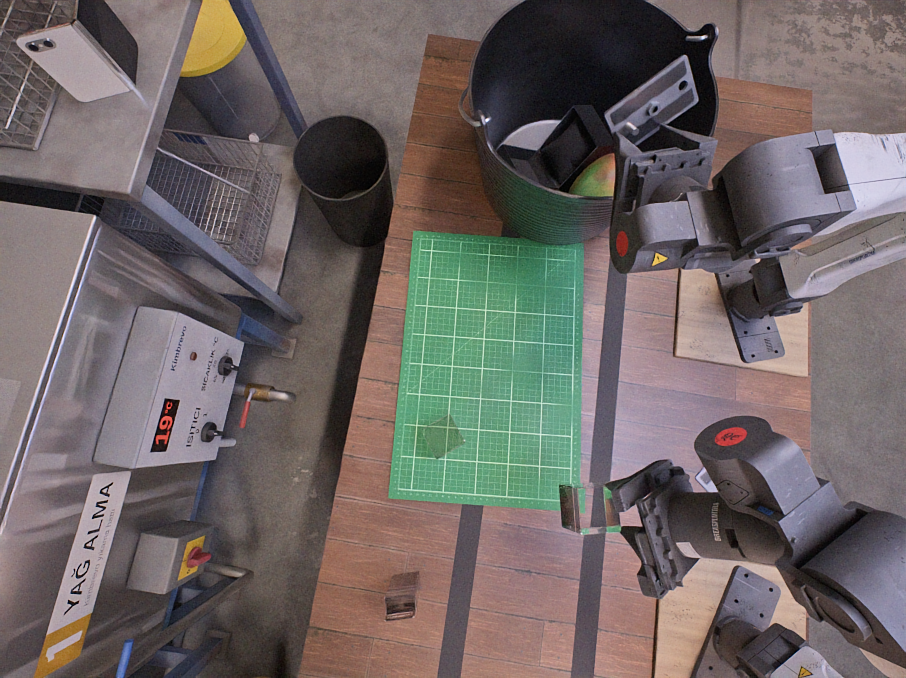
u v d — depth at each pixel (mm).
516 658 676
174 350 772
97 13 658
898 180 332
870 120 1725
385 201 1394
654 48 676
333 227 1503
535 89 779
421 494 717
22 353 613
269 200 1397
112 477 771
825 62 1773
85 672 778
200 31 1329
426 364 757
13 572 613
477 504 715
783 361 758
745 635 623
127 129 720
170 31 756
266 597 1378
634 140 553
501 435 736
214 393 923
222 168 1410
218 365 920
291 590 1382
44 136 716
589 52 723
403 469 724
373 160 1456
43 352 613
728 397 756
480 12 1797
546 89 785
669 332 776
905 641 270
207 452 931
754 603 676
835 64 1771
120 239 711
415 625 683
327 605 687
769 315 695
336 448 1465
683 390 757
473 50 880
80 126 720
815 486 330
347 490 719
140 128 720
